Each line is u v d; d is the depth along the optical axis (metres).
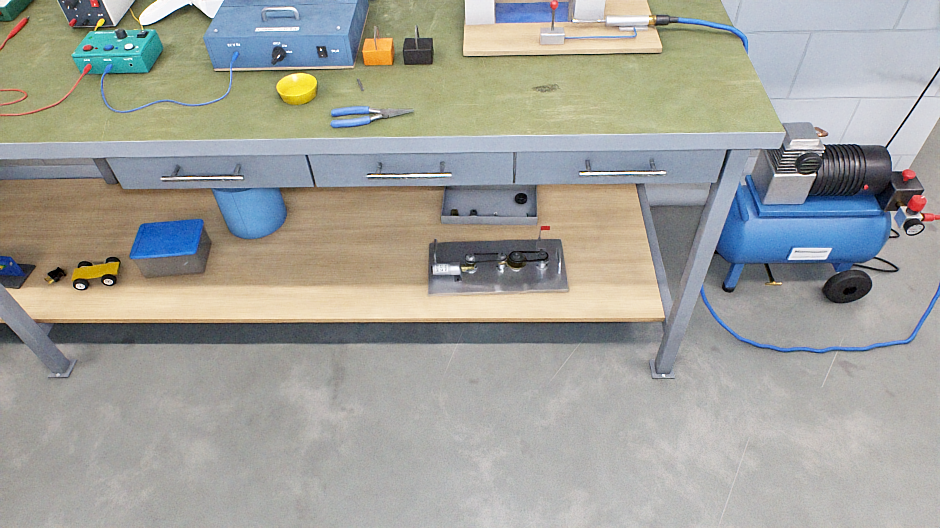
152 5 1.549
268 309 1.858
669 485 1.681
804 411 1.806
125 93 1.355
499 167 1.332
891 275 2.116
